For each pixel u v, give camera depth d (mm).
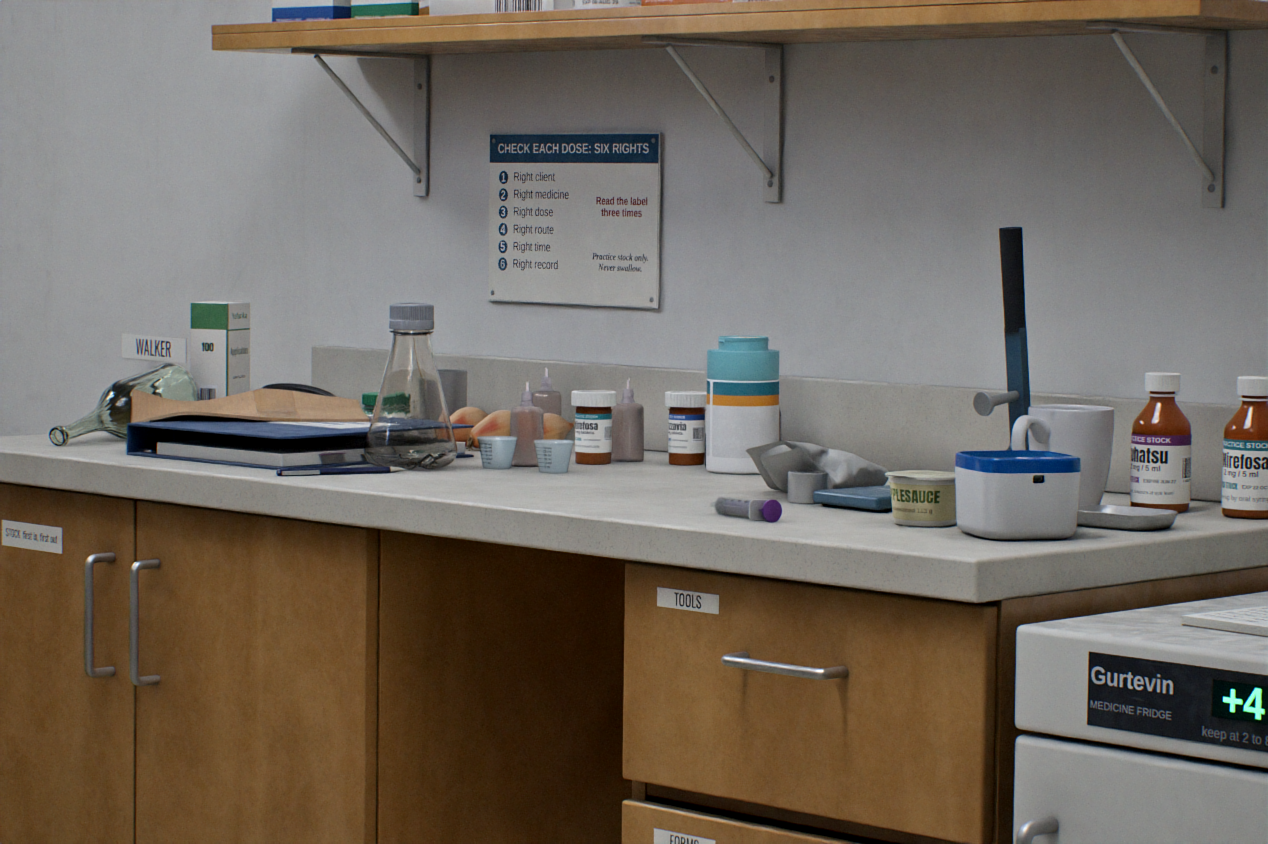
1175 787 2666
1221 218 3334
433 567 3437
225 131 4475
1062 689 2743
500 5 3870
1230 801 2628
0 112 4851
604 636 3624
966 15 3257
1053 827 2748
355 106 4281
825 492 3220
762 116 3774
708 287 3846
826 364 3721
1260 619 2762
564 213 4002
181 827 3612
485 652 3497
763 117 3773
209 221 4508
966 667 2816
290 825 3477
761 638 2985
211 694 3564
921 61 3604
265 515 3491
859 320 3683
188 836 3604
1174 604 2930
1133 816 2696
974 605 2809
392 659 3404
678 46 3835
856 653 2904
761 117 3775
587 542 3110
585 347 3996
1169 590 2985
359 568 3380
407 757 3427
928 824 2853
